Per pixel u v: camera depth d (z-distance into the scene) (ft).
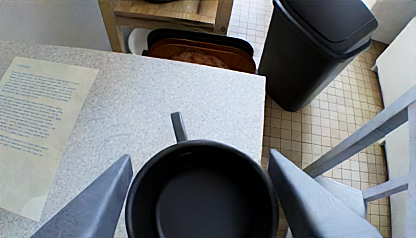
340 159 2.502
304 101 3.847
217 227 0.663
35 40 1.759
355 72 4.781
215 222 0.667
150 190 0.609
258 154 1.160
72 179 1.031
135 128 1.160
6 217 0.923
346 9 2.638
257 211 0.621
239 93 1.290
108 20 2.677
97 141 1.116
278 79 3.828
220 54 2.602
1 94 1.166
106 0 2.422
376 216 3.563
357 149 2.236
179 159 0.599
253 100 1.280
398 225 3.144
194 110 1.226
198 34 2.529
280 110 4.210
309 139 4.032
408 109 1.533
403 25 4.633
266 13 5.226
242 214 0.675
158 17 2.588
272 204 0.489
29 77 1.224
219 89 1.289
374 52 5.118
